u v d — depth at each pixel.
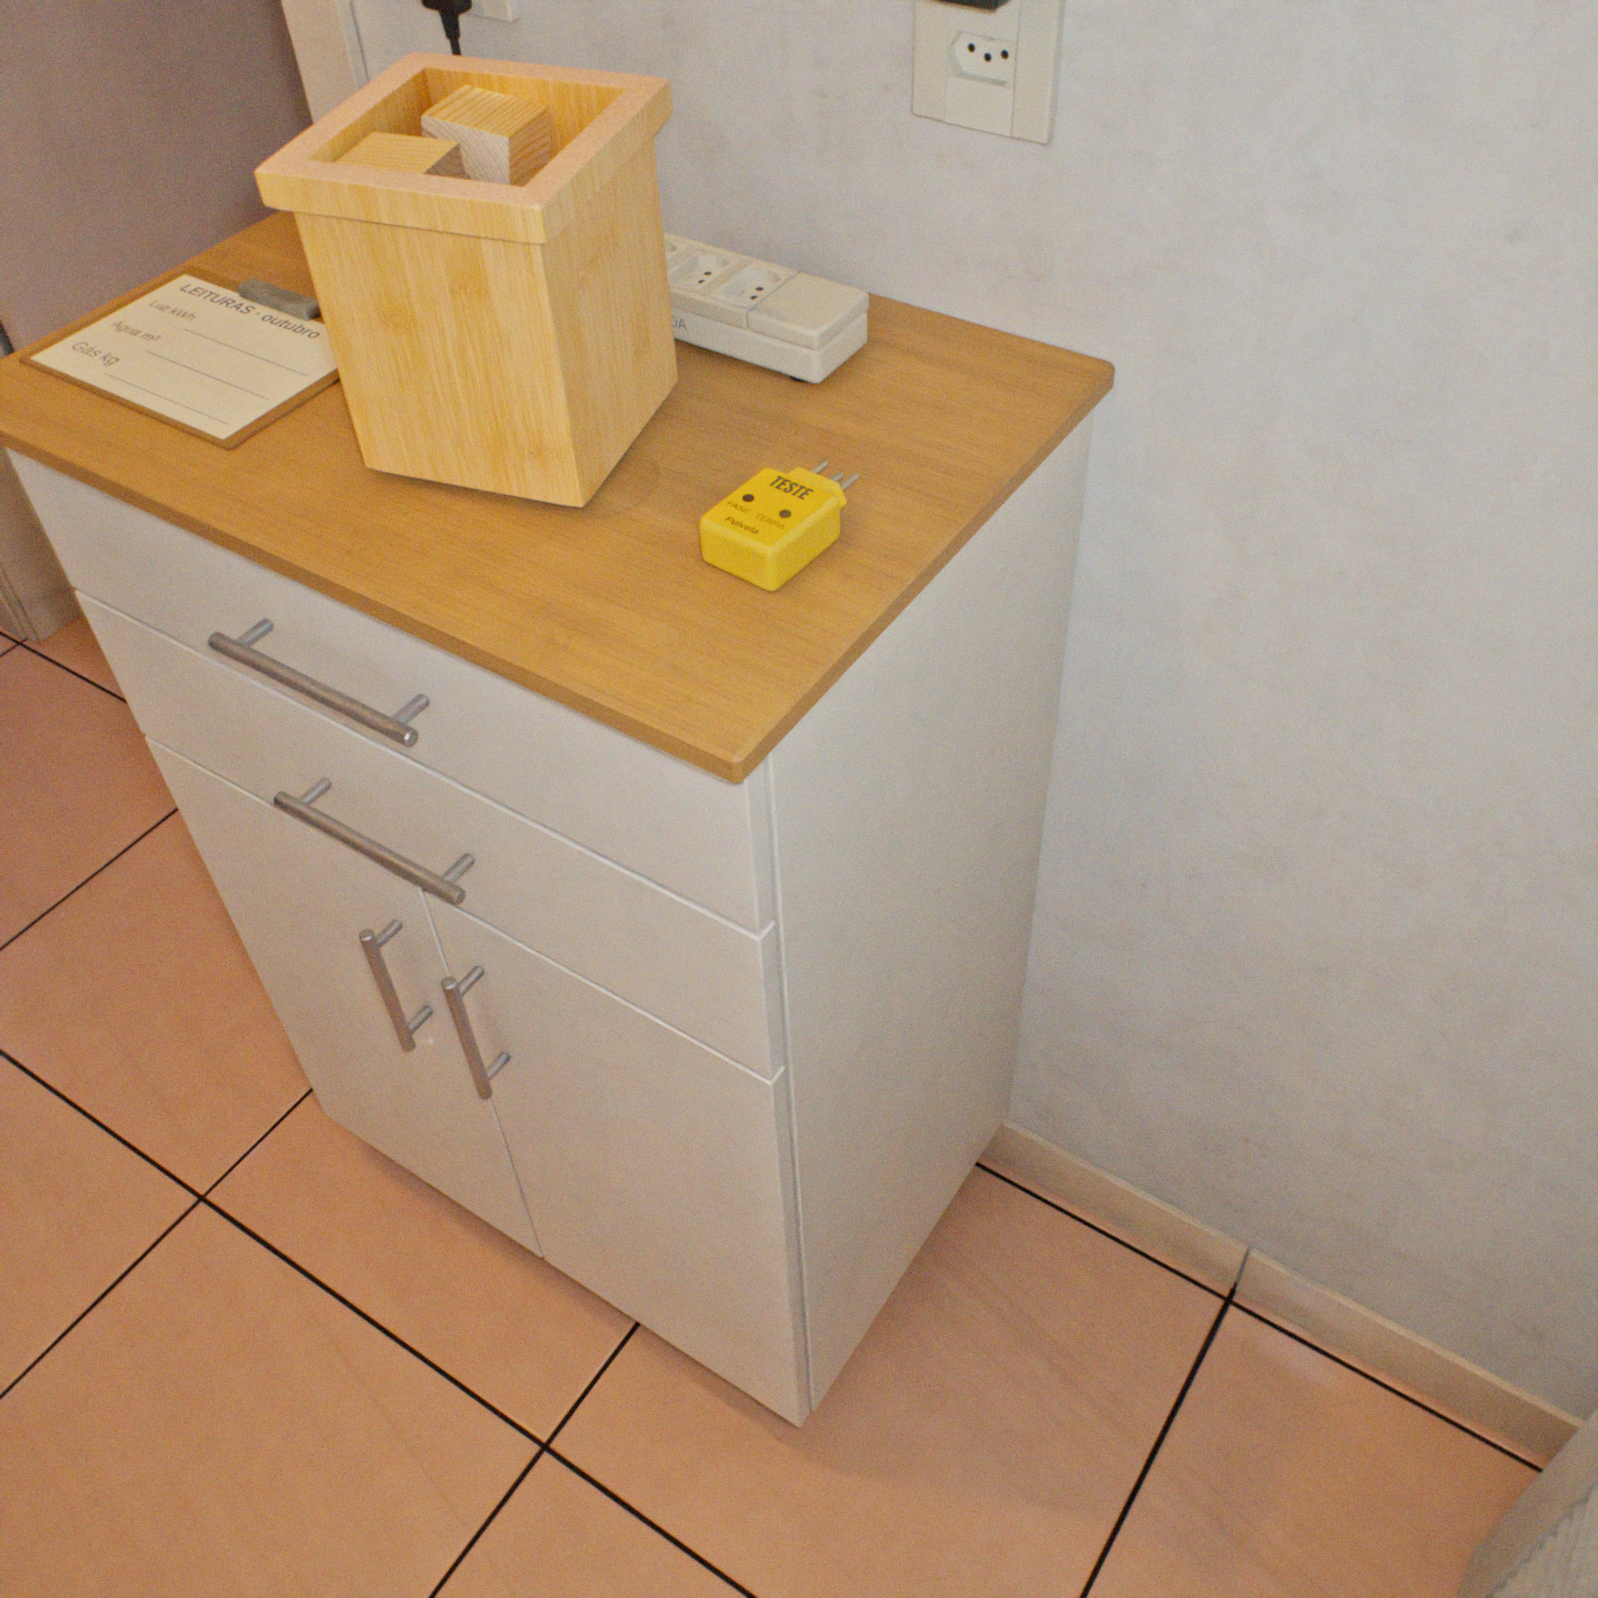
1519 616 0.796
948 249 0.853
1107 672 0.987
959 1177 1.332
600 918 0.839
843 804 0.774
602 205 0.694
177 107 1.868
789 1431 1.286
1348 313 0.746
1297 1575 1.193
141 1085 1.553
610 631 0.691
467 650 0.698
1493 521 0.771
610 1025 0.922
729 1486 1.257
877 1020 0.960
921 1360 1.324
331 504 0.769
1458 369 0.733
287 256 0.959
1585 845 0.862
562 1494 1.256
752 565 0.698
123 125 1.821
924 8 0.761
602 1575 1.212
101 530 0.890
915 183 0.839
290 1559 1.229
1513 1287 1.145
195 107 1.888
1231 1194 1.280
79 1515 1.259
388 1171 1.472
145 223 1.895
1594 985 0.921
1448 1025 1.012
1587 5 0.611
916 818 0.876
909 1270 1.382
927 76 0.783
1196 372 0.814
